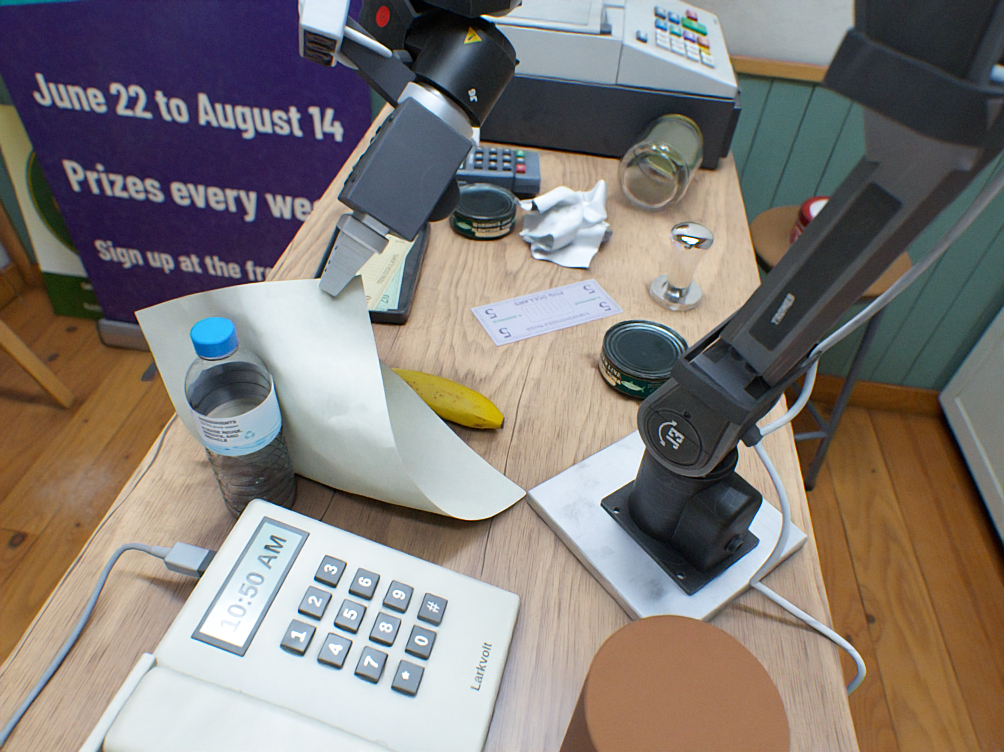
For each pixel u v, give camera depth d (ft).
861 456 6.151
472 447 1.973
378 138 1.463
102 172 5.347
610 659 1.129
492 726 1.427
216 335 1.375
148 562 1.649
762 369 1.265
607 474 1.873
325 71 4.553
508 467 1.929
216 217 5.480
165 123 4.982
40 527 5.130
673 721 1.062
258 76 4.642
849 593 5.138
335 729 1.173
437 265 2.612
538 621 1.602
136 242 5.771
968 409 5.887
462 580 1.556
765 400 1.297
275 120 4.842
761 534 1.760
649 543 1.702
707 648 1.152
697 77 3.040
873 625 4.960
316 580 1.467
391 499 1.656
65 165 5.353
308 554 1.504
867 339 4.763
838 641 1.596
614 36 3.040
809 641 1.604
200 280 5.954
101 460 5.613
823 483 5.898
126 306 6.298
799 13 4.462
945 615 5.051
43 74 4.861
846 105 4.779
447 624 1.478
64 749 1.347
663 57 3.009
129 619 1.544
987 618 5.053
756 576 1.591
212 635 1.337
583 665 1.533
